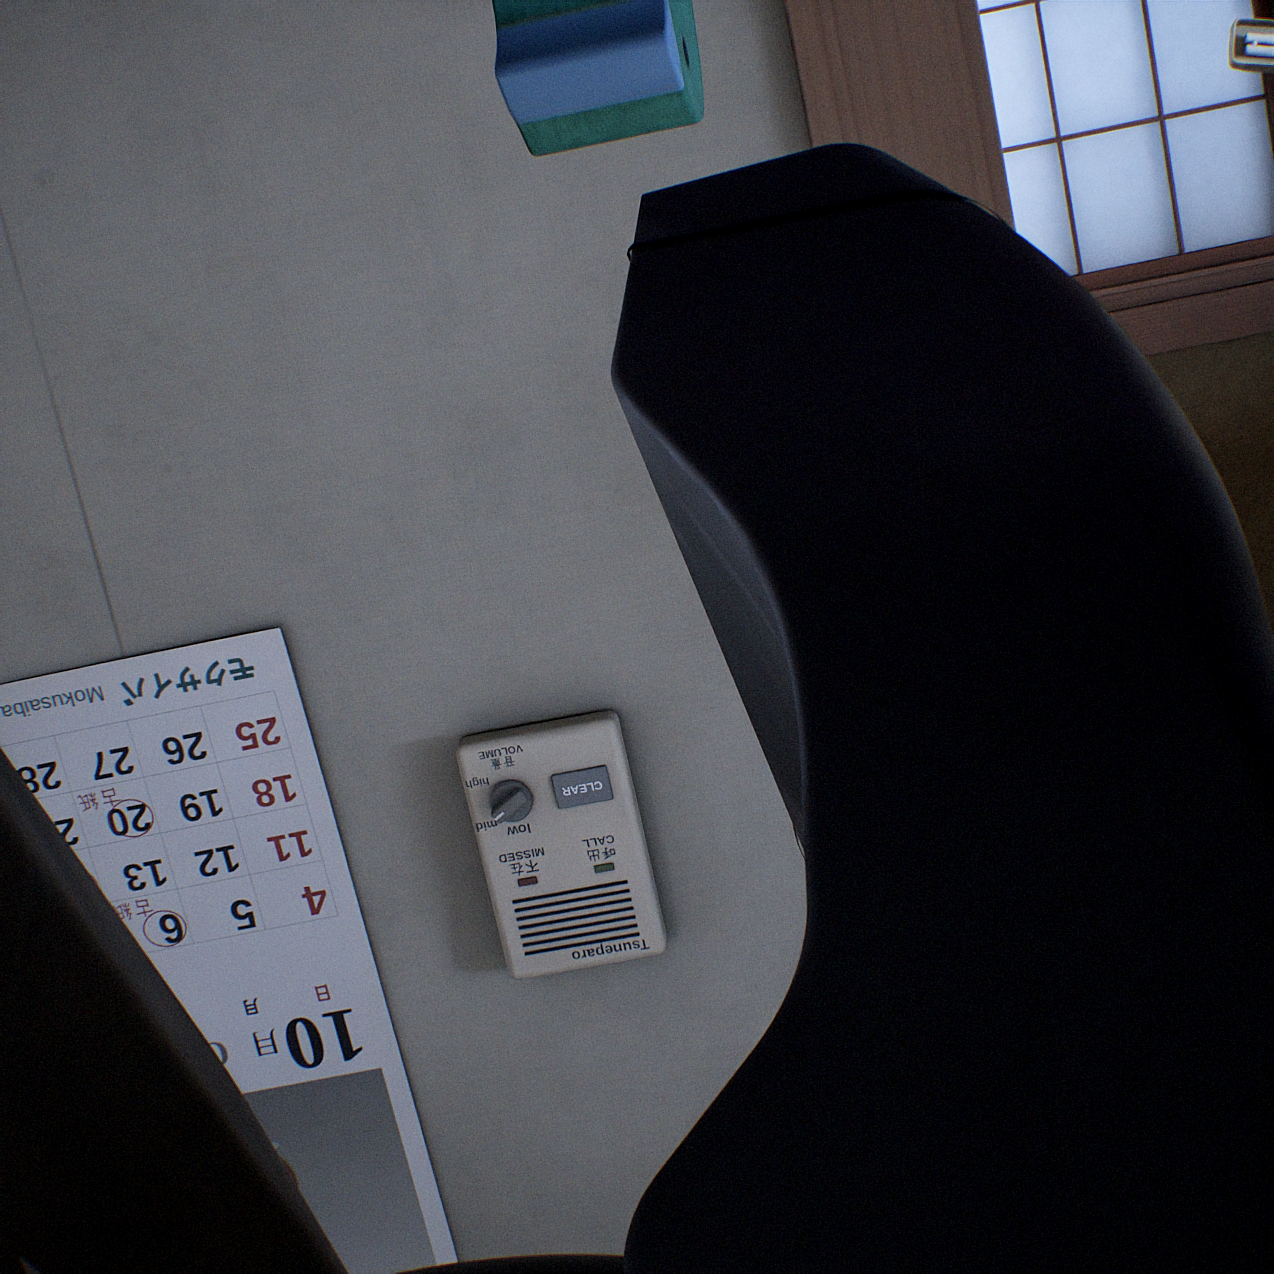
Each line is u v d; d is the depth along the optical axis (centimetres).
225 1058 161.9
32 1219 12.4
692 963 158.5
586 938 155.6
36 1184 12.6
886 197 13.0
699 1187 8.1
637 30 25.3
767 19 142.0
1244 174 501.4
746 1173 8.0
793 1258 7.8
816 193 13.4
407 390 149.2
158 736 155.8
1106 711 9.0
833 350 11.7
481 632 153.2
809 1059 8.3
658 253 13.3
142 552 152.9
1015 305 11.5
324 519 151.7
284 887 158.2
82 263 148.2
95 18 144.1
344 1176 163.7
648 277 13.1
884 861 8.8
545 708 154.3
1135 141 500.8
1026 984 8.2
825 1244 7.8
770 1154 8.1
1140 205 504.3
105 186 146.8
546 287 147.0
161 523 152.4
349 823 157.1
